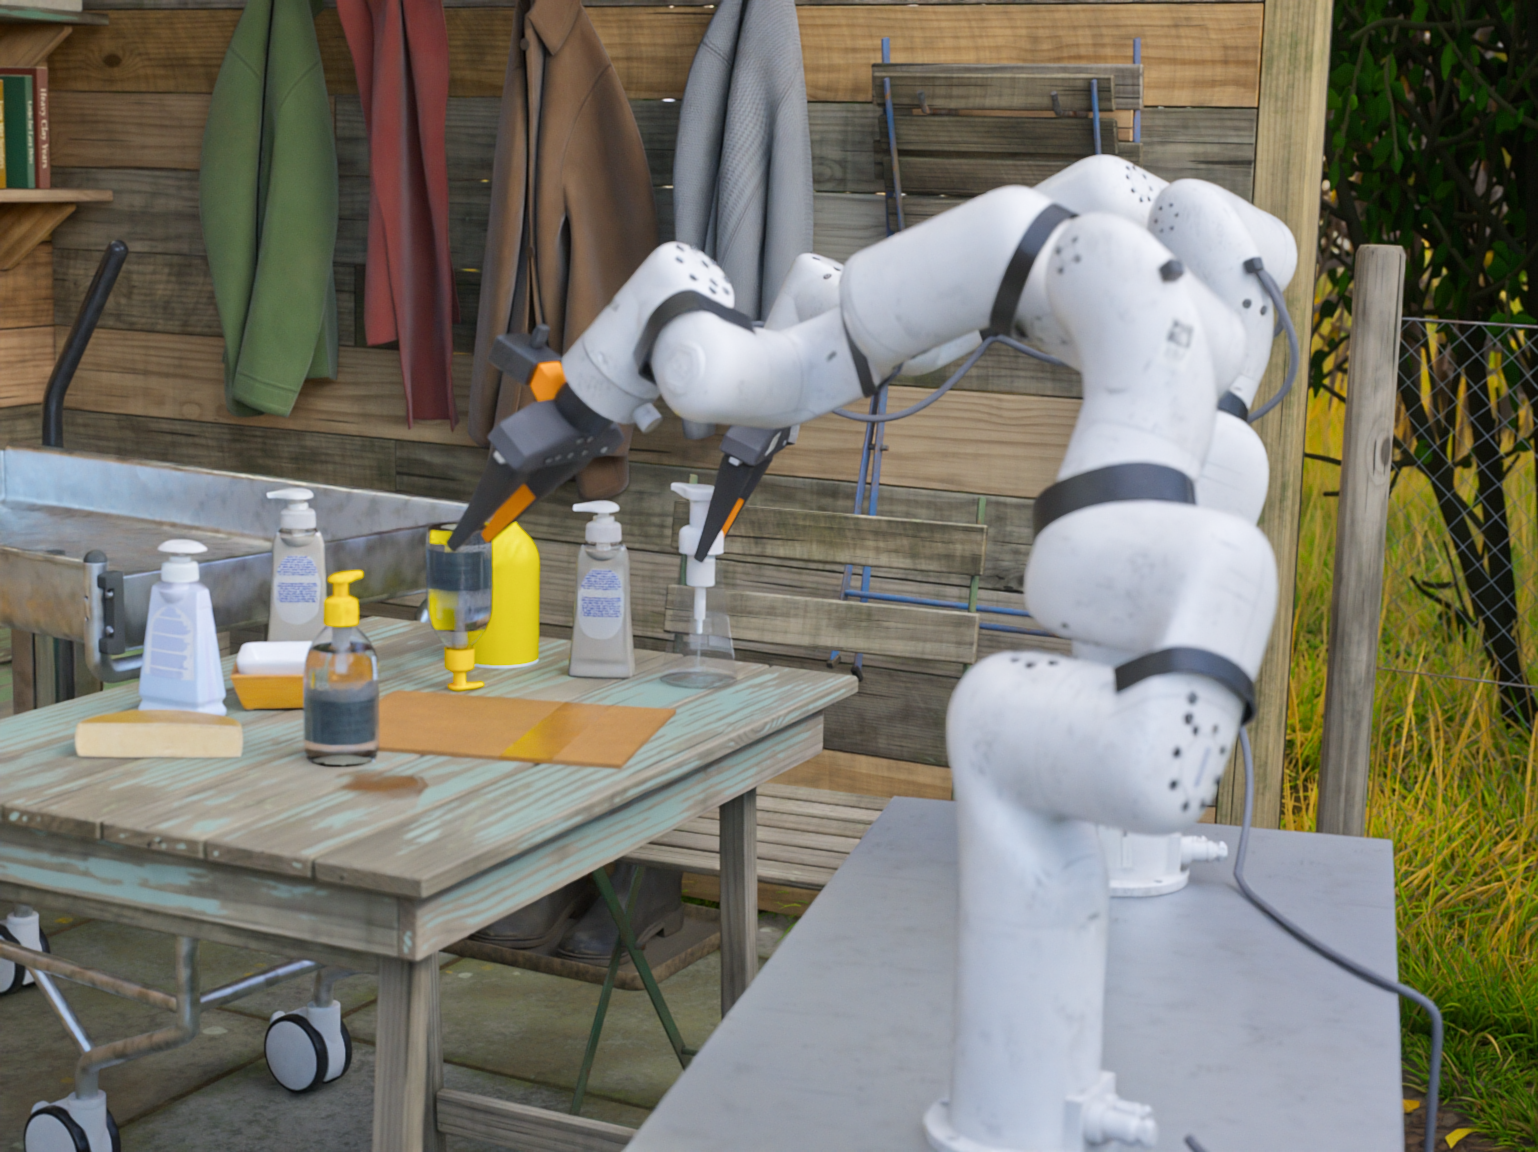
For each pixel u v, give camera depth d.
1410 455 5.291
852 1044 1.679
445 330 3.885
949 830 2.224
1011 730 1.437
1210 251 1.972
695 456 3.785
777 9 3.495
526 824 1.872
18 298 4.284
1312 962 1.879
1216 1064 1.659
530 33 3.571
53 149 4.303
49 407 3.439
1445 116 5.010
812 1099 1.579
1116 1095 1.507
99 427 4.348
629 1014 3.444
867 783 3.727
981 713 1.454
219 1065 3.213
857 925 1.941
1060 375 3.484
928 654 2.885
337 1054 3.111
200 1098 3.102
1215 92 3.319
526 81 3.699
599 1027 2.892
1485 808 4.571
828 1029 1.707
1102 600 1.442
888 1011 1.746
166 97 4.168
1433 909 3.506
